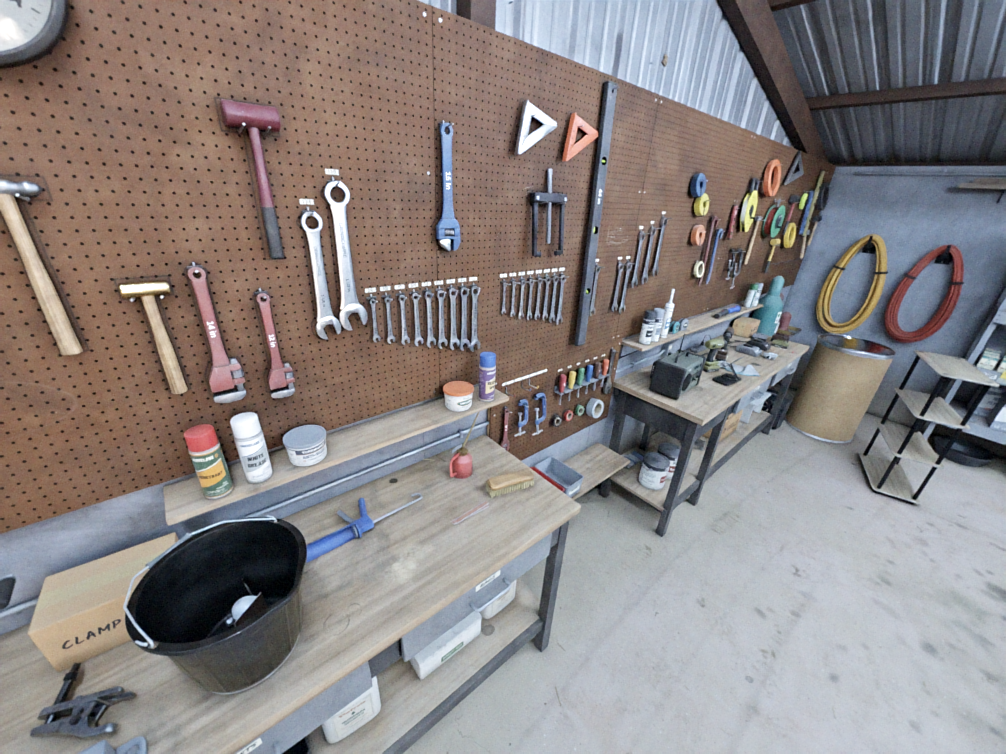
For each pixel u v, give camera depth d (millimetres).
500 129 1318
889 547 2514
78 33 692
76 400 868
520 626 1724
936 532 2652
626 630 1949
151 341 919
